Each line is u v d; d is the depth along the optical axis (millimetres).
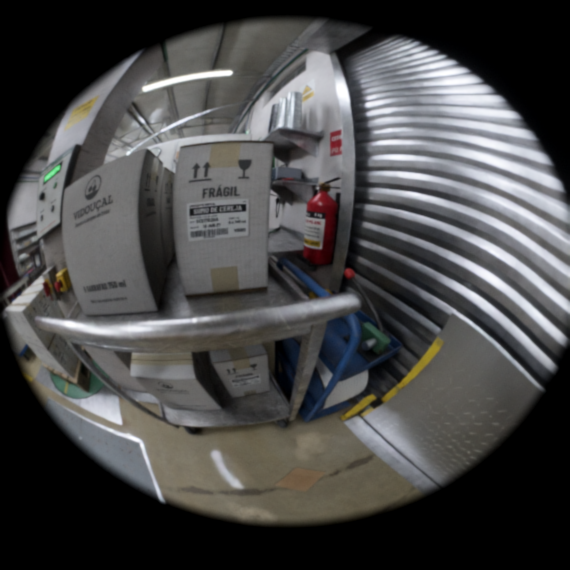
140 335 102
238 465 252
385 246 639
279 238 1359
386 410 452
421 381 335
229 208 285
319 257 975
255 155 256
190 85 1048
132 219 192
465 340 228
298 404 431
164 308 282
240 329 132
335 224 929
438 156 302
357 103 467
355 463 248
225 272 332
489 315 233
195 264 306
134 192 174
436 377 284
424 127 272
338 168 882
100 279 190
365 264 750
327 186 872
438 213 401
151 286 255
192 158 220
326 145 905
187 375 374
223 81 1307
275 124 1020
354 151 596
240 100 2642
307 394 554
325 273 1193
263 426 581
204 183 251
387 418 430
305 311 151
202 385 402
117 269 206
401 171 482
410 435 251
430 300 469
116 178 141
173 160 1992
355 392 539
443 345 291
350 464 249
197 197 258
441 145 257
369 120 483
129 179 158
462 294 347
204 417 428
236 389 543
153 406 494
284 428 576
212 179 253
